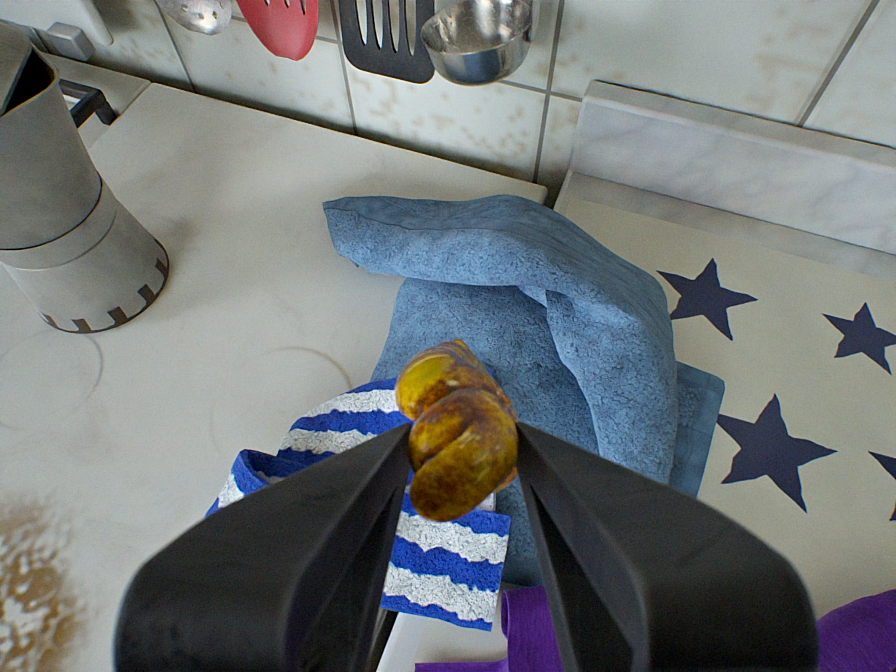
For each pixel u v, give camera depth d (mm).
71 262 323
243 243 401
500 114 418
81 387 347
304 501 92
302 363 356
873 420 318
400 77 364
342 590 109
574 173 409
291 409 341
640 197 398
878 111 328
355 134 485
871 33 299
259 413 339
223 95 502
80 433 333
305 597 72
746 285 361
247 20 360
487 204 371
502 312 318
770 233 383
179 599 68
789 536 287
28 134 263
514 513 276
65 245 313
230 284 384
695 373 326
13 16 451
